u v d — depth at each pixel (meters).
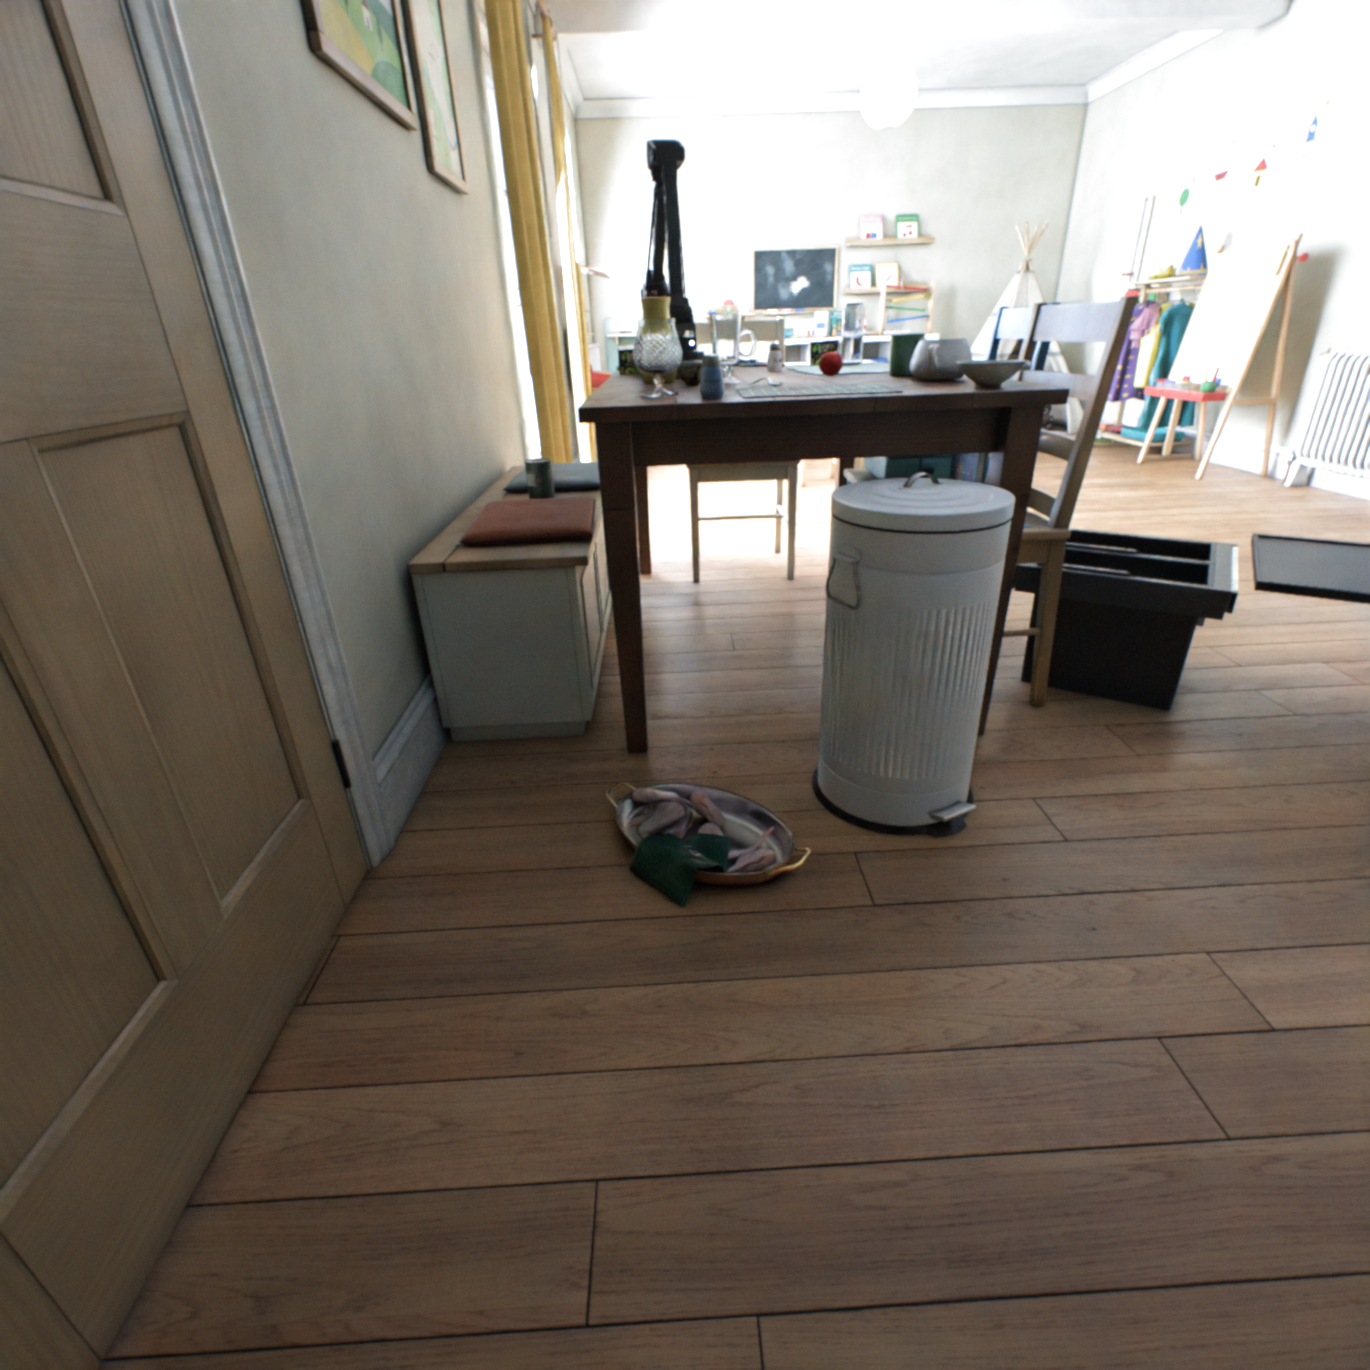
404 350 1.652
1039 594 1.706
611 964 1.122
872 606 1.228
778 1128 0.883
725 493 4.301
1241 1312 0.706
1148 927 1.153
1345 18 3.647
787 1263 0.756
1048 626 1.717
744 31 3.935
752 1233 0.782
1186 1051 0.958
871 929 1.169
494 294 2.602
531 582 1.571
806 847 1.357
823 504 3.946
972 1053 0.965
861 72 5.229
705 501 4.114
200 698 0.899
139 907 0.772
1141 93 5.175
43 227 0.689
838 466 2.765
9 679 0.642
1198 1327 0.697
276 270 1.109
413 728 1.533
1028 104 5.787
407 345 1.673
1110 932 1.146
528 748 1.716
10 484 0.641
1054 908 1.197
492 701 1.691
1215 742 1.640
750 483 4.546
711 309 6.319
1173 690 1.752
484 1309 0.728
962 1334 0.698
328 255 1.289
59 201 0.710
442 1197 0.825
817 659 2.119
